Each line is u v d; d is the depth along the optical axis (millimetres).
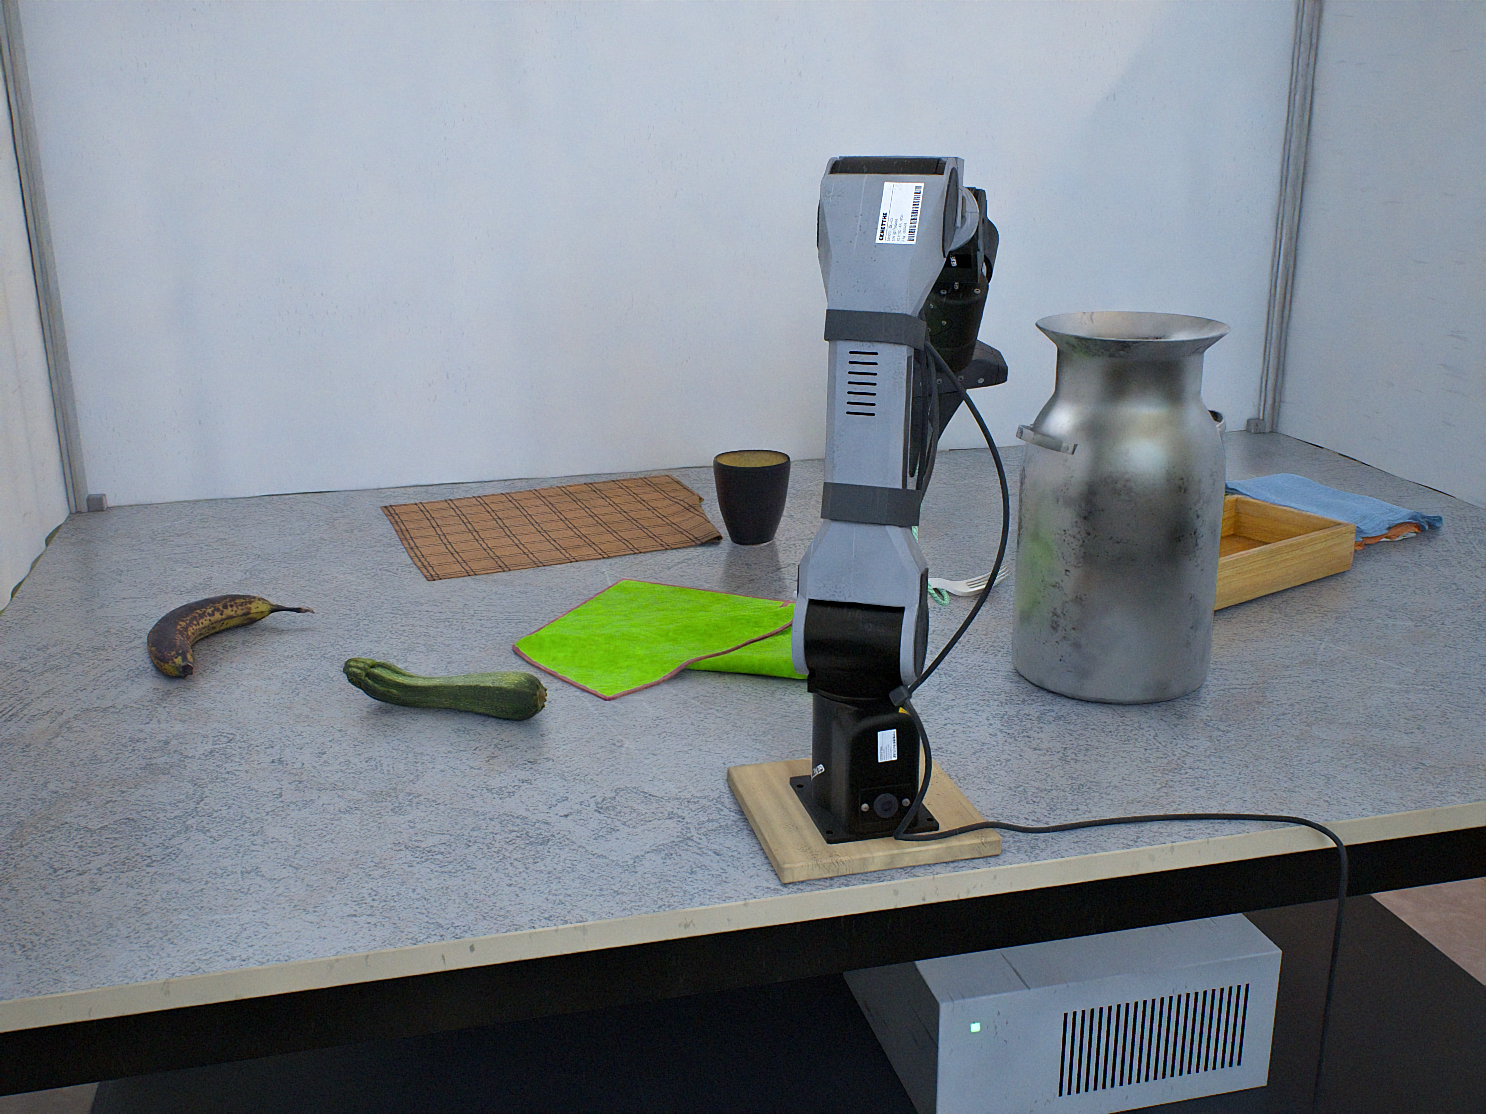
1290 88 2050
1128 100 1997
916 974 1569
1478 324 1763
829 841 972
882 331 929
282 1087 1652
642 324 1926
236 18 1714
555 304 1891
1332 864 1051
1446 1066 1671
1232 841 1011
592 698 1244
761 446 2013
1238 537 1634
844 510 958
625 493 1866
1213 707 1216
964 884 969
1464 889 2493
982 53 1930
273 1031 893
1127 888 1014
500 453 1933
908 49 1906
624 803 1061
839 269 937
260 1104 1624
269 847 1003
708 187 1896
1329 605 1450
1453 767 1106
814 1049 1709
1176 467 1159
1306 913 1981
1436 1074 1658
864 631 966
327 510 1806
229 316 1805
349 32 1745
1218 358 2139
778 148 1904
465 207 1833
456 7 1766
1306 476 1925
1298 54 2023
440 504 1823
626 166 1863
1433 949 1896
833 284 935
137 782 1099
